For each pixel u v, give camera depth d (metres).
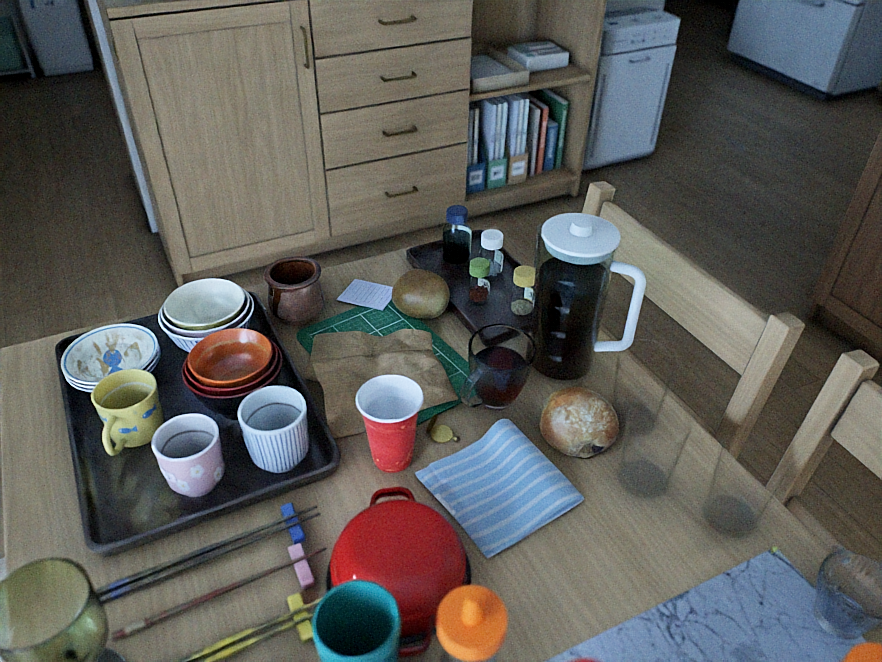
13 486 0.898
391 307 1.184
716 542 0.852
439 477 0.910
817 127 3.597
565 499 0.871
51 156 3.221
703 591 0.802
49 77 3.937
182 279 2.446
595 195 1.240
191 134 2.163
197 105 2.122
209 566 0.817
